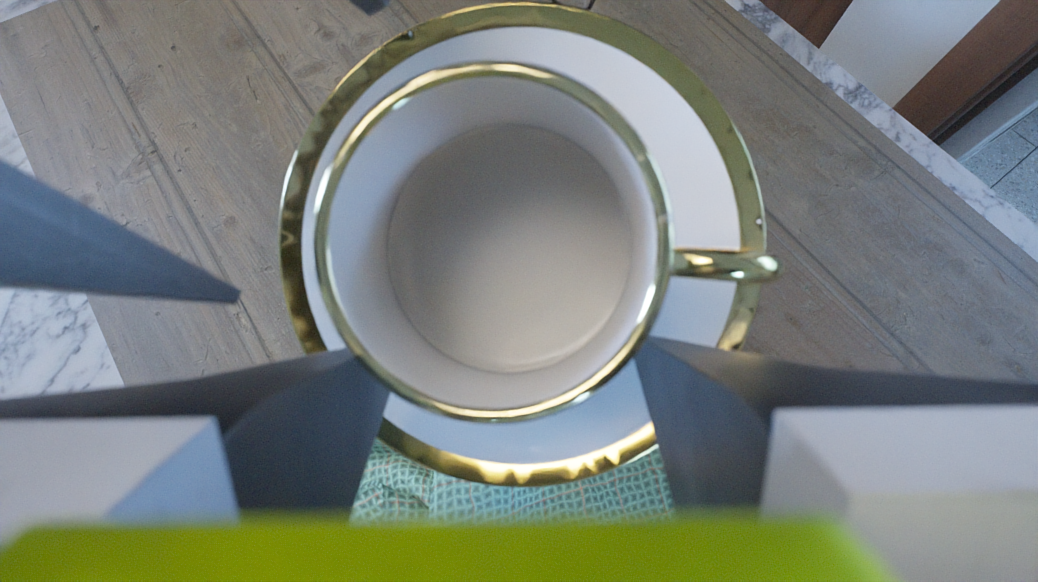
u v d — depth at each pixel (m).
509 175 0.127
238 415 0.052
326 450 0.071
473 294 0.130
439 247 0.130
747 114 0.465
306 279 0.131
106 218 0.060
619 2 0.517
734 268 0.085
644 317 0.075
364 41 0.493
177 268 0.068
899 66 0.666
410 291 0.130
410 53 0.125
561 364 0.094
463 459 0.132
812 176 0.440
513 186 0.128
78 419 0.052
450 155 0.127
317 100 0.465
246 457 0.052
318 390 0.069
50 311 0.386
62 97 0.462
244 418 0.051
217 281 0.073
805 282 0.402
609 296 0.128
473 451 0.133
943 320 0.391
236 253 0.406
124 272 0.062
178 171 0.434
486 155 0.127
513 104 0.085
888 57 0.670
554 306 0.129
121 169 0.434
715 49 0.494
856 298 0.397
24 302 0.389
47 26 0.495
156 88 0.468
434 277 0.130
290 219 0.128
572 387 0.077
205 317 0.385
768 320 0.390
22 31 0.492
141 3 0.508
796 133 0.457
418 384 0.080
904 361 0.379
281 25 0.499
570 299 0.129
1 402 0.056
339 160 0.076
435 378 0.086
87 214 0.058
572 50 0.124
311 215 0.130
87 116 0.455
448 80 0.074
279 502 0.058
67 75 0.472
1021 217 0.428
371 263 0.095
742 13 0.514
